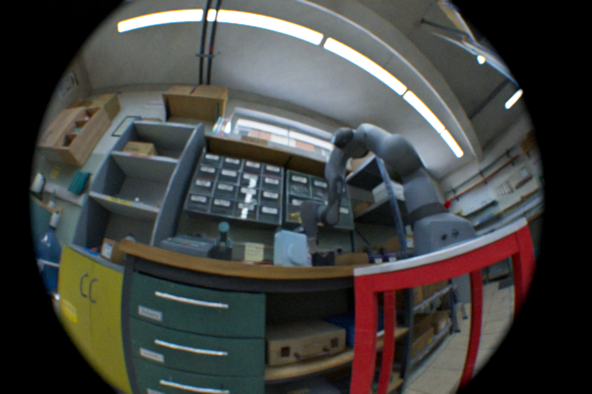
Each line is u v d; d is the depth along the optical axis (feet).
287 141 5.839
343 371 1.919
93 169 2.466
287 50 4.066
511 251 0.264
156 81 4.298
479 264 0.423
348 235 4.447
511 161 3.431
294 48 3.990
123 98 3.755
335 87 5.329
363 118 6.551
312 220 2.657
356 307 0.863
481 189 6.258
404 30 2.498
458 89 3.561
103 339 0.677
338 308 3.376
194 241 2.019
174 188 2.566
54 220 1.039
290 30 3.249
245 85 5.328
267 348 1.329
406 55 2.945
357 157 2.533
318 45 3.826
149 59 3.280
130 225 2.498
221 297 1.243
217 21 2.586
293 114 6.245
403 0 1.445
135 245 1.070
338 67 4.526
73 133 1.687
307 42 3.756
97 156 2.635
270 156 4.061
